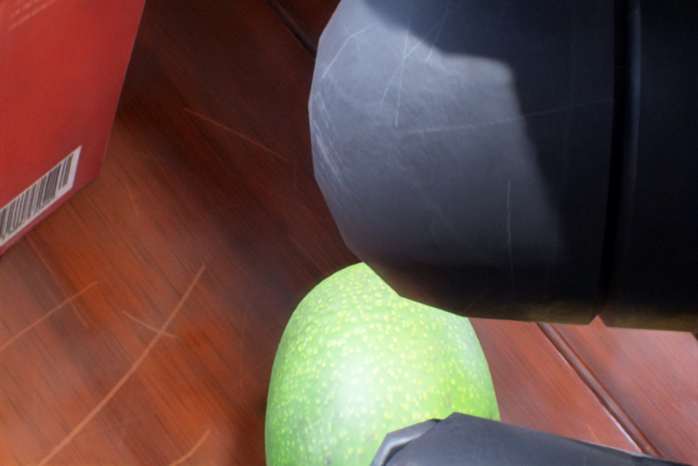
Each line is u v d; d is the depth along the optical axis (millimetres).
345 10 100
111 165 391
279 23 450
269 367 372
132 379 354
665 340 433
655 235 93
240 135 416
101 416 344
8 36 300
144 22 428
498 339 407
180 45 428
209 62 428
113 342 358
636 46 92
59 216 374
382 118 95
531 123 92
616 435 403
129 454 341
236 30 441
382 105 95
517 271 96
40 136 341
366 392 304
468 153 93
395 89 94
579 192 93
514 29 93
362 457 301
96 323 359
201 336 369
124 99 407
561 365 410
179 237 385
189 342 367
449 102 93
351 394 305
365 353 308
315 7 461
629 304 98
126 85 410
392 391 304
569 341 417
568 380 408
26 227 363
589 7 93
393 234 97
